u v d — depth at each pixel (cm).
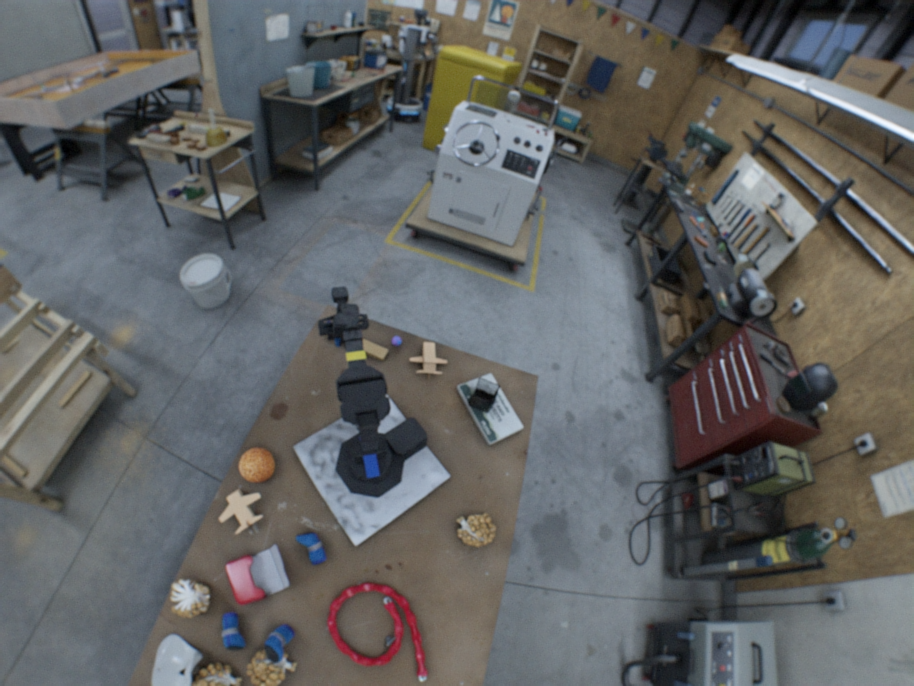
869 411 114.0
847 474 115.1
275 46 218.8
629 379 251.6
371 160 362.4
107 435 132.3
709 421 184.3
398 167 364.0
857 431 117.5
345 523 84.7
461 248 297.6
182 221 240.9
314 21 231.6
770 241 199.1
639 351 273.6
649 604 150.4
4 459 89.1
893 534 82.4
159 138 169.0
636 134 483.5
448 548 88.6
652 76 408.4
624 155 516.0
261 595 65.0
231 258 230.5
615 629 139.8
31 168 212.8
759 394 151.6
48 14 246.5
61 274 175.4
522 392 127.8
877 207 126.6
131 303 183.2
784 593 119.3
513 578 150.5
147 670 45.7
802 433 140.3
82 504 107.8
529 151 233.7
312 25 234.5
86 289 176.5
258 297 216.2
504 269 293.8
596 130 497.9
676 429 214.5
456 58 316.1
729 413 169.7
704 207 307.8
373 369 69.6
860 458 111.1
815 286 168.6
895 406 100.9
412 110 441.2
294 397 104.8
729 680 86.8
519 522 170.0
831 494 119.7
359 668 62.8
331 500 87.5
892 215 116.7
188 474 138.6
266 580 70.0
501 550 91.3
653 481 200.4
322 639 65.1
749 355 167.6
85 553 96.2
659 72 400.8
